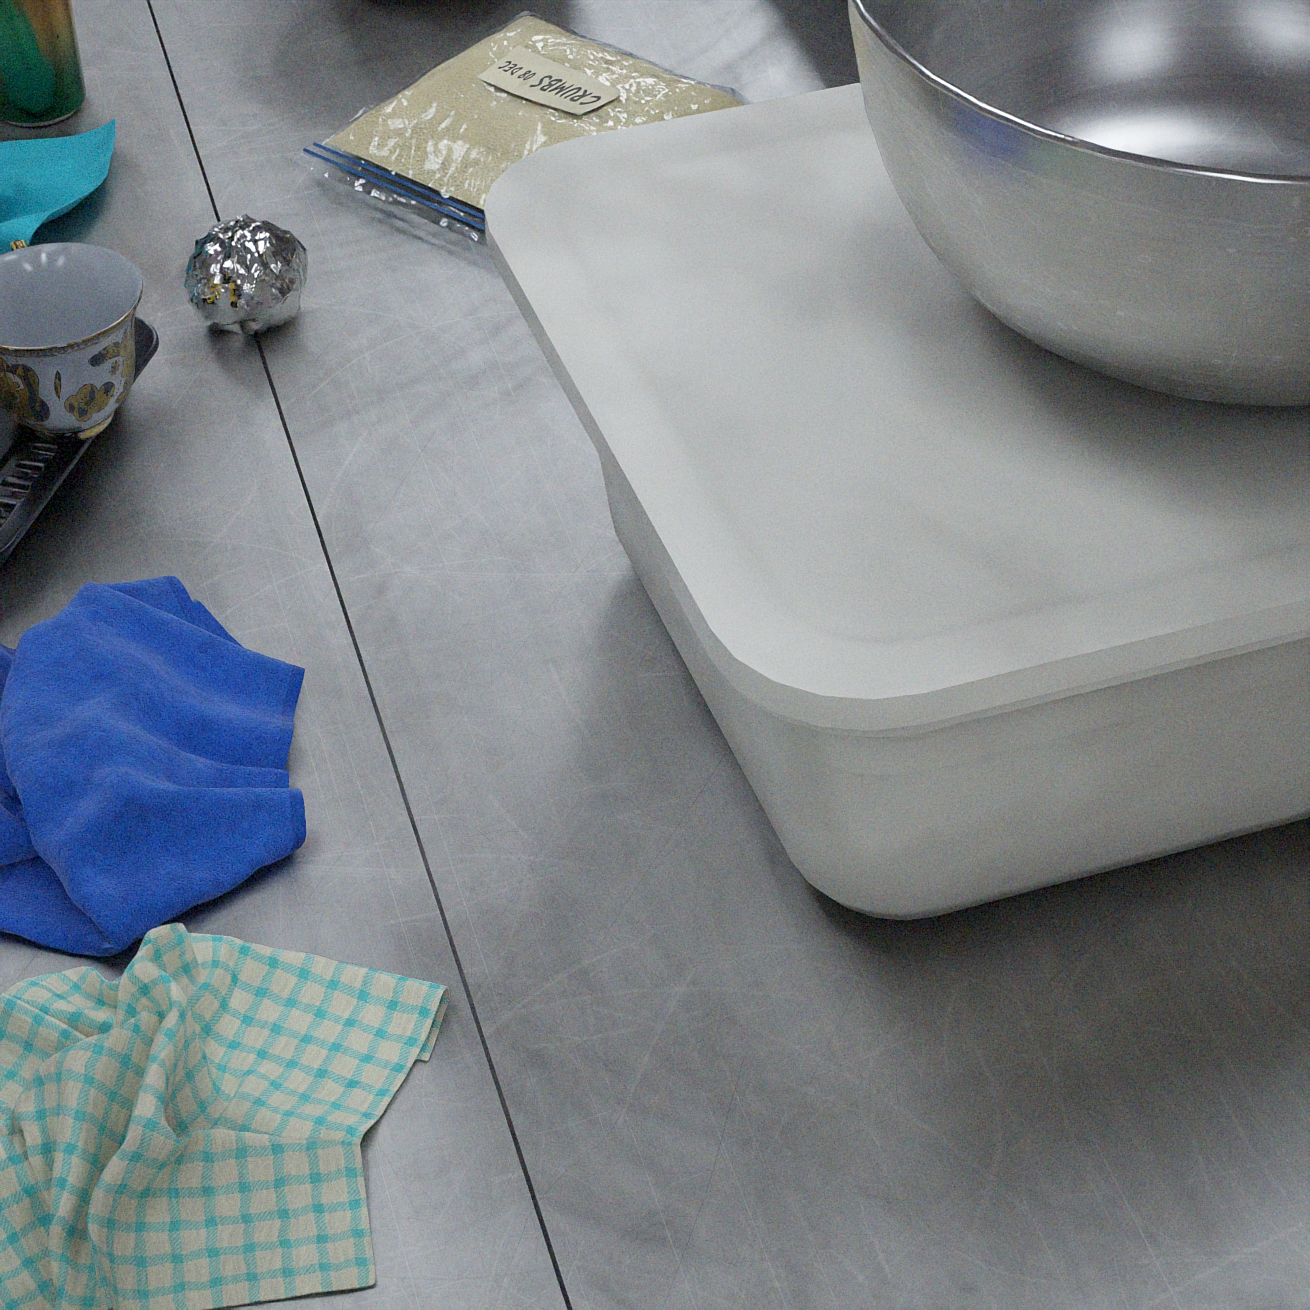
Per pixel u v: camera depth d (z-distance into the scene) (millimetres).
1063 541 1162
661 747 1345
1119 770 1211
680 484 1187
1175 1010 1219
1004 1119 1178
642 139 1383
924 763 1162
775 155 1379
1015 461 1201
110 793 1271
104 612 1361
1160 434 1213
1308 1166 1157
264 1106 1183
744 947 1251
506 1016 1225
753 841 1298
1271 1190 1149
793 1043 1211
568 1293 1120
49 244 1475
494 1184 1160
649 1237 1139
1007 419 1222
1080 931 1254
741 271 1308
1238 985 1229
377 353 1580
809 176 1365
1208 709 1202
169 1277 1127
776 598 1137
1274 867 1279
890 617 1130
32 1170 1148
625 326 1278
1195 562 1151
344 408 1544
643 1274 1126
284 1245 1138
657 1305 1115
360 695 1376
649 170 1371
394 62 1808
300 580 1439
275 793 1293
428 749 1347
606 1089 1194
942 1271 1124
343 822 1313
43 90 1742
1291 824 1299
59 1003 1215
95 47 1830
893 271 1305
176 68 1809
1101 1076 1194
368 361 1575
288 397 1552
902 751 1154
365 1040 1213
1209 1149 1165
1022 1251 1130
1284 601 1127
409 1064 1204
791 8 1847
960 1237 1135
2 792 1322
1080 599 1134
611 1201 1152
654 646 1397
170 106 1775
